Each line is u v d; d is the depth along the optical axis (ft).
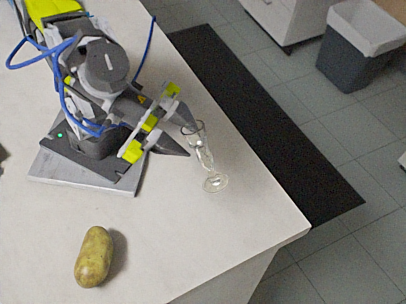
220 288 2.948
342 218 6.198
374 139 7.230
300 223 2.644
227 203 2.678
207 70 7.852
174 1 9.145
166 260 2.407
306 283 5.536
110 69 1.818
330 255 5.816
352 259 5.816
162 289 2.306
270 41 8.634
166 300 2.273
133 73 3.333
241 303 3.773
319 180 6.535
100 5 3.821
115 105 2.039
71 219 2.507
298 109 7.506
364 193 6.515
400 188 6.644
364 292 5.554
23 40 2.445
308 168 6.659
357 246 5.945
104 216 2.538
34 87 3.128
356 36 6.984
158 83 3.293
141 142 2.134
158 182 2.724
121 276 2.328
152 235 2.492
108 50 1.834
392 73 8.345
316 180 6.526
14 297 2.219
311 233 5.991
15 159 2.729
